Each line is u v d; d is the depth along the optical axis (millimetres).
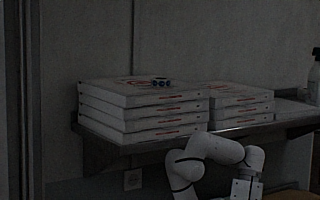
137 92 1711
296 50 2581
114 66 2033
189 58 2227
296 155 2718
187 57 2220
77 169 2023
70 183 2017
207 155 1713
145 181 2212
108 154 1849
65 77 1928
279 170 2666
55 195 1990
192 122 1823
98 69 1997
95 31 1962
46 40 1863
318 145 4536
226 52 2334
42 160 1935
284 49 2533
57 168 1975
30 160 1936
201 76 2280
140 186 2191
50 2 1846
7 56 1922
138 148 1720
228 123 1922
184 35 2191
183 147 2294
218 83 2177
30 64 1853
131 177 2158
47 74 1887
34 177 1930
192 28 2208
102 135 1798
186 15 2179
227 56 2341
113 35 2007
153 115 1729
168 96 1745
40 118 1903
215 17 2265
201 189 2395
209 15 2245
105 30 1985
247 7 2356
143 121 1707
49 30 1862
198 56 2251
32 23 1824
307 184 2809
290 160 2699
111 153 1830
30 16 1816
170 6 2127
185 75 2231
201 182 2388
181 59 2204
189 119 1813
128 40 2047
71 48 1921
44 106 1902
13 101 1965
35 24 1831
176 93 1762
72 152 1998
